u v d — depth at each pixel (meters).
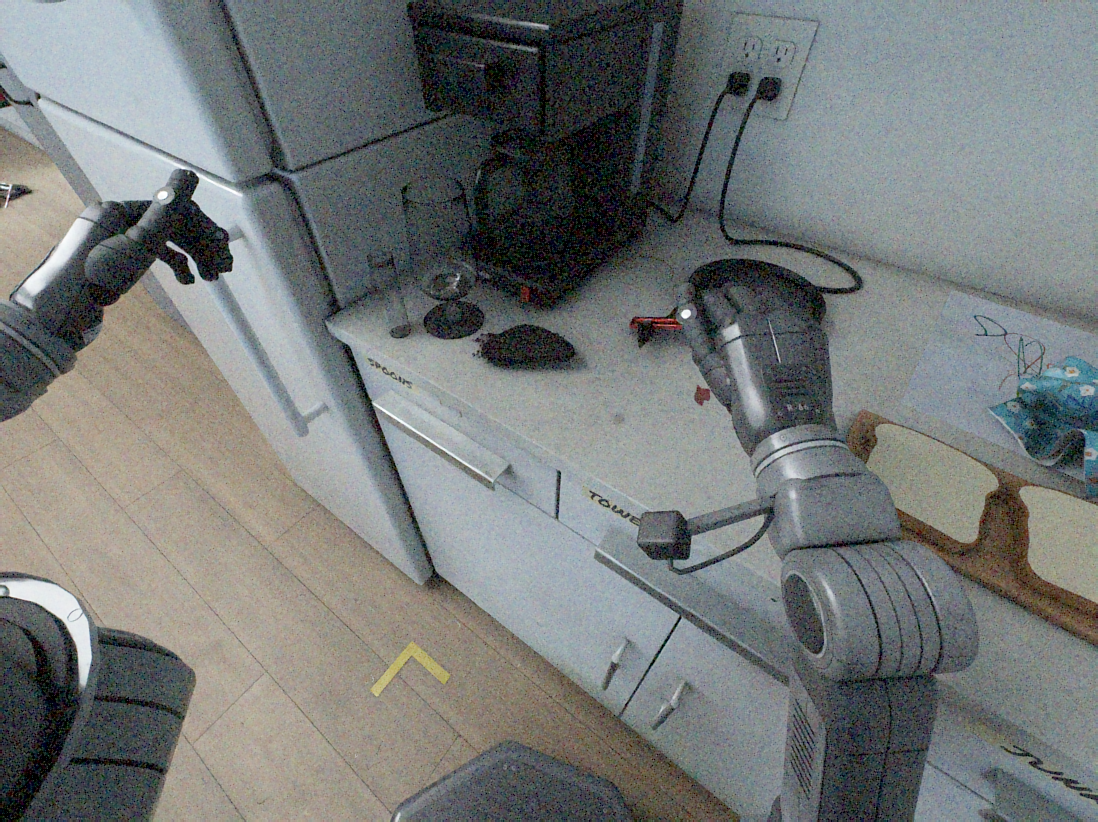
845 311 0.661
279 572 1.323
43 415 1.710
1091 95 0.538
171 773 1.025
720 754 0.776
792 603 0.266
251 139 0.483
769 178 0.775
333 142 0.551
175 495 1.489
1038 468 0.483
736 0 0.668
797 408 0.309
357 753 1.049
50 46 0.553
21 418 1.700
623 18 0.502
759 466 0.311
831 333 0.628
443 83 0.526
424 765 1.035
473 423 0.590
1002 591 0.390
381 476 0.902
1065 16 0.518
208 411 1.728
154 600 1.271
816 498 0.271
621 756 1.048
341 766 1.033
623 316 0.651
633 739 1.068
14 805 0.148
